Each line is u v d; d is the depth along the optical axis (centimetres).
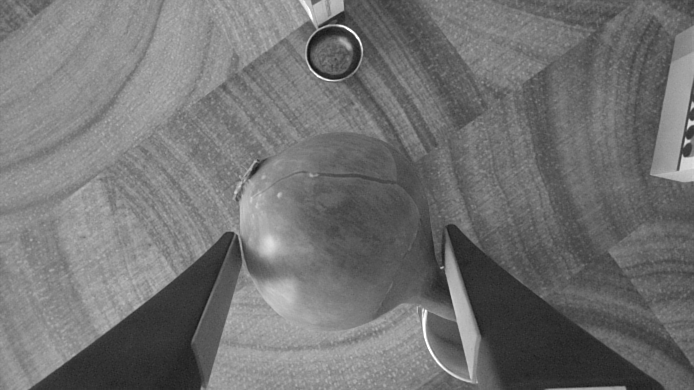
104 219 46.7
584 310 44.5
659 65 45.2
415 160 45.7
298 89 46.5
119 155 46.9
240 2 47.1
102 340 13.7
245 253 17.8
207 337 14.7
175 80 47.0
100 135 47.1
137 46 47.3
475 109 45.7
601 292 44.5
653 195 44.7
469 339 14.3
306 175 16.5
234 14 47.1
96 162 46.9
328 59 46.3
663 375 43.9
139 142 46.9
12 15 48.0
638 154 44.9
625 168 44.9
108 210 46.7
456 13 46.2
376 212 16.2
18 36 47.9
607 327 44.3
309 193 16.2
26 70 47.7
